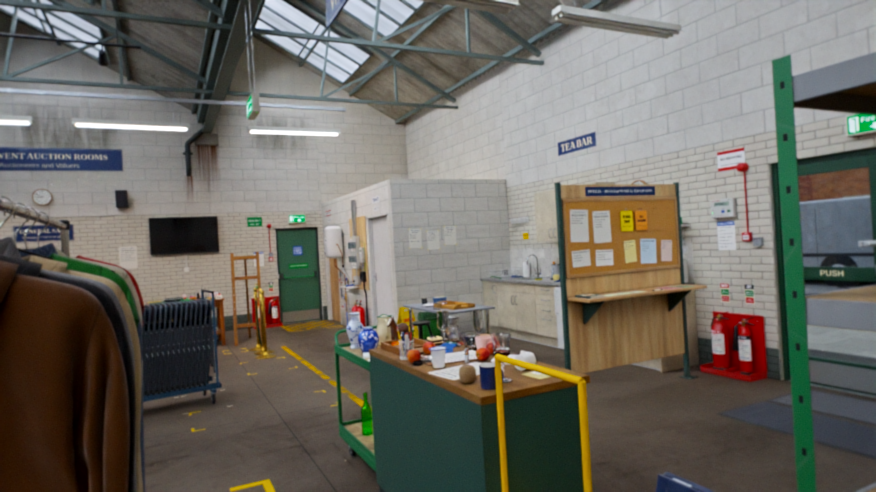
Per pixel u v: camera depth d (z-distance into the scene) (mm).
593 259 5129
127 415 750
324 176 12197
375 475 3654
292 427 4762
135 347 1117
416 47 7316
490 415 2164
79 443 743
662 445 3883
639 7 6639
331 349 8423
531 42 8157
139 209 10600
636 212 5357
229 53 6791
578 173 7755
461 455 2310
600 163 7357
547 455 2278
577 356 5029
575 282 5042
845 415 4253
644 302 5409
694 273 6141
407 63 10231
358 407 5249
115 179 10438
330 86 12310
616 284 5257
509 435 2200
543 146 8426
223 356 8361
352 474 3692
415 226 8626
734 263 5705
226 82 7912
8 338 702
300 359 7776
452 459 2387
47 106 10002
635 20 5357
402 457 2911
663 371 5897
